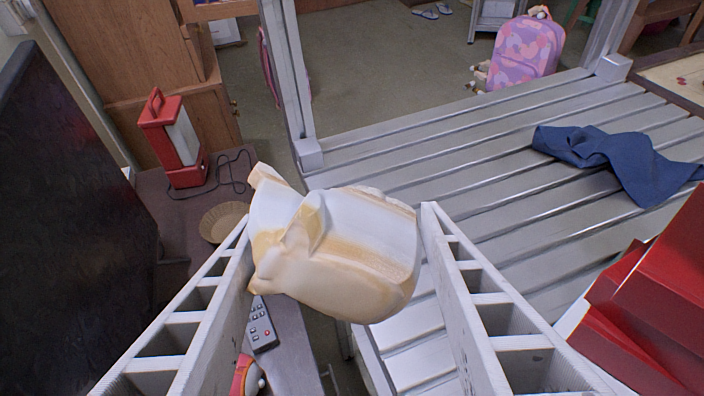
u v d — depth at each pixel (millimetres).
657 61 1461
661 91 1319
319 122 2171
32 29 953
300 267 79
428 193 544
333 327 1304
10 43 837
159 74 1229
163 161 958
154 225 847
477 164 591
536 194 529
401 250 91
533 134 621
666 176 524
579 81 723
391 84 2412
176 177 996
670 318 279
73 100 634
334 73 2564
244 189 1003
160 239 907
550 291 425
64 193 520
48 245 451
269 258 80
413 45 2778
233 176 1050
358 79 2485
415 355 386
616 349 333
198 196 1003
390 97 2305
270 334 700
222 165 1080
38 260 425
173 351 73
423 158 601
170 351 72
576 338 363
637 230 474
